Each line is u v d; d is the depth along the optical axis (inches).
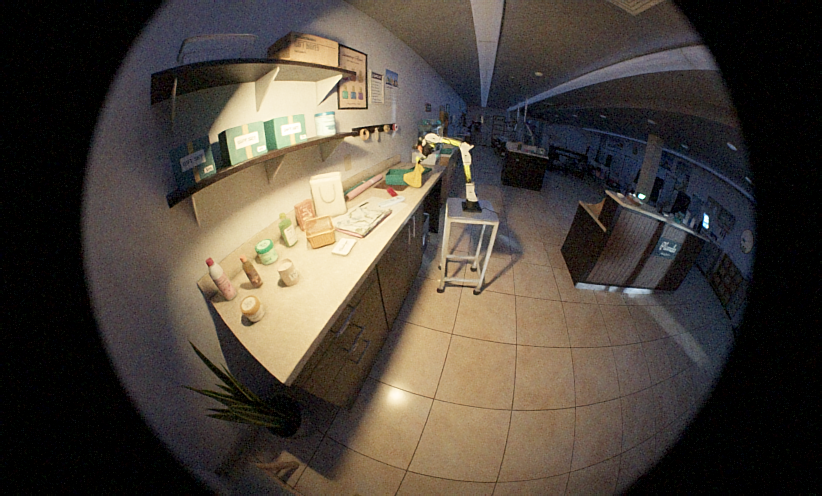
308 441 20.86
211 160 13.85
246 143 18.46
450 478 16.13
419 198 51.27
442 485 14.49
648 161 76.81
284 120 23.57
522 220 114.54
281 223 29.74
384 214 40.54
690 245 26.88
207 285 17.69
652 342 27.98
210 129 15.27
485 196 146.60
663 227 34.90
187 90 8.19
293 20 18.85
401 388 38.14
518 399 32.52
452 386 38.52
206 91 11.82
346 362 27.58
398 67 65.87
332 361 23.46
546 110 199.61
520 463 16.20
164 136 7.78
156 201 8.71
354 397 31.00
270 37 17.11
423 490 13.39
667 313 33.50
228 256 22.19
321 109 37.59
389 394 36.47
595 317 49.17
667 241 34.99
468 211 53.65
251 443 13.00
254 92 20.39
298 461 14.71
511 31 41.25
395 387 38.34
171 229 11.70
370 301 34.82
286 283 23.48
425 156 52.99
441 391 37.43
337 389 24.58
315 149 39.74
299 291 23.35
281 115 27.96
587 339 42.66
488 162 259.68
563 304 57.84
